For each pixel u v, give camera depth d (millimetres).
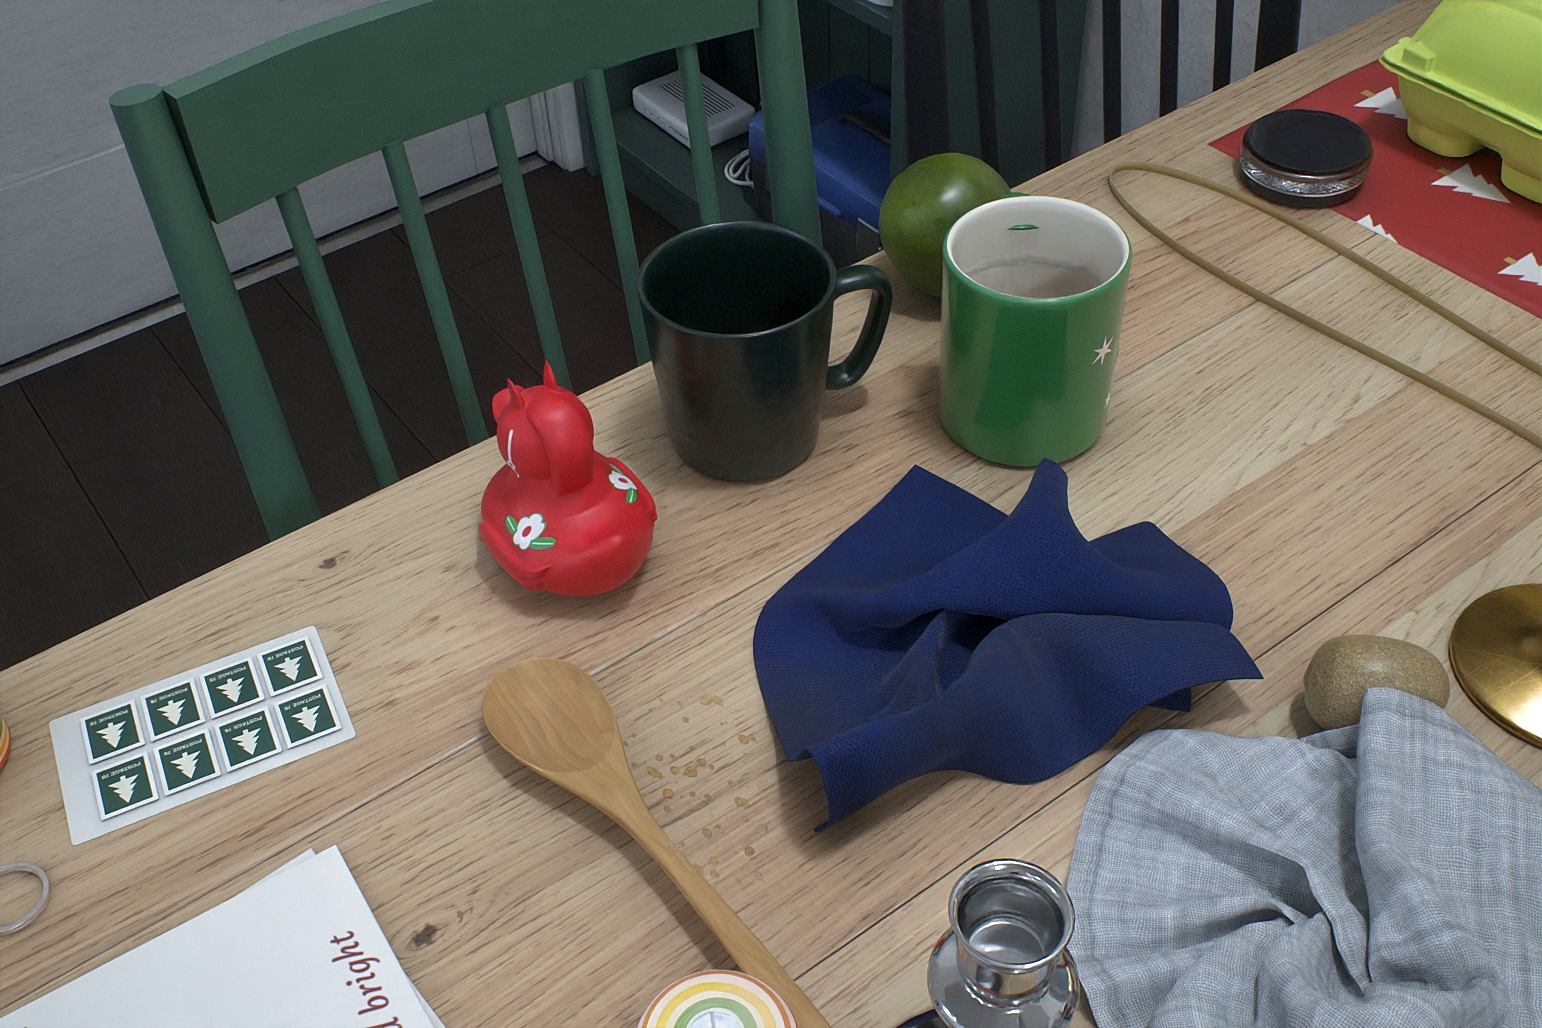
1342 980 527
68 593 1757
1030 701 595
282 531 910
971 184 771
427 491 734
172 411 1983
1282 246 840
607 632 664
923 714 560
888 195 794
